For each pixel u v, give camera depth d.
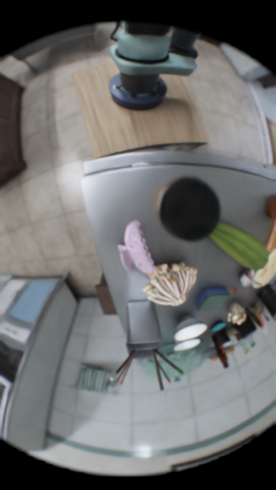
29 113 0.460
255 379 0.251
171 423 0.228
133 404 0.411
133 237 0.203
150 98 0.183
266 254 0.177
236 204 0.191
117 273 0.271
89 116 0.241
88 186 0.188
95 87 0.177
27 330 0.596
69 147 0.693
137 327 0.246
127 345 0.223
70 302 1.155
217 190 0.182
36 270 1.243
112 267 0.264
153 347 0.255
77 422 0.246
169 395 0.434
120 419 0.304
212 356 0.469
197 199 0.098
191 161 0.187
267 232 0.213
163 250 0.243
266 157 0.556
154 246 0.239
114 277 0.277
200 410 0.257
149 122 0.255
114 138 0.285
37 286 1.028
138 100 0.189
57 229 1.010
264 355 0.367
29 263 1.198
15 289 0.997
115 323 1.064
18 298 0.877
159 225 0.219
